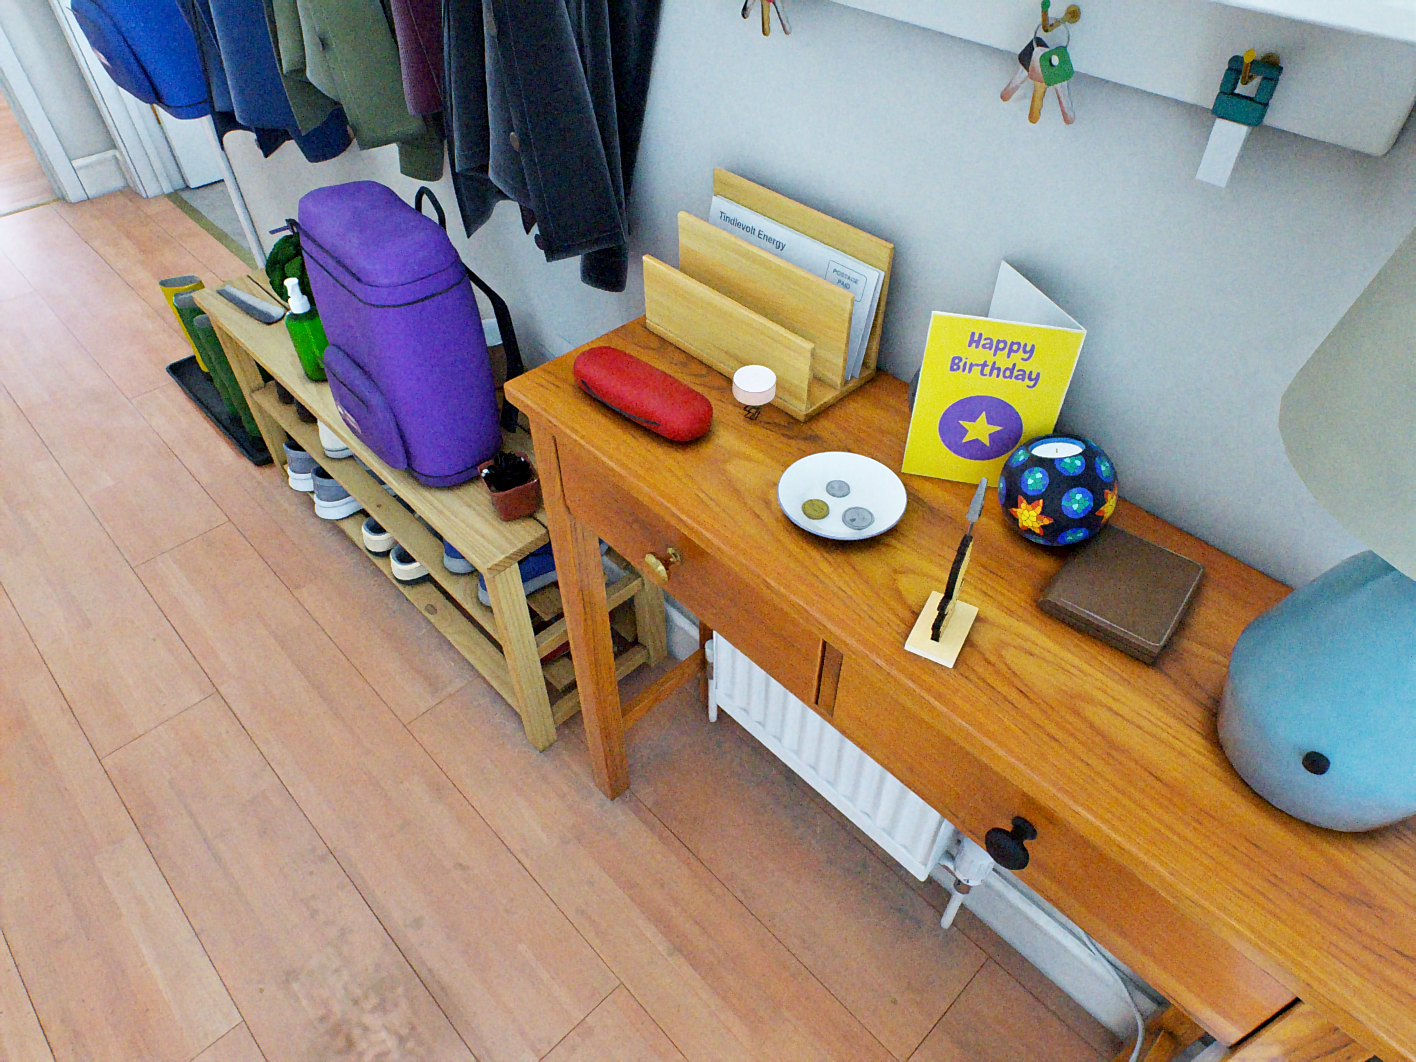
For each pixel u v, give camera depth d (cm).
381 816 144.5
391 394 116.3
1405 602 48.6
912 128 77.1
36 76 272.0
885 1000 125.5
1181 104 61.2
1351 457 41.2
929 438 78.7
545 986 126.6
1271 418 67.3
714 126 94.0
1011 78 68.8
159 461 204.7
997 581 72.8
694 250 93.9
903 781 77.1
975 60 70.1
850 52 77.8
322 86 115.4
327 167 174.6
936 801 74.0
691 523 77.5
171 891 135.8
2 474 201.5
